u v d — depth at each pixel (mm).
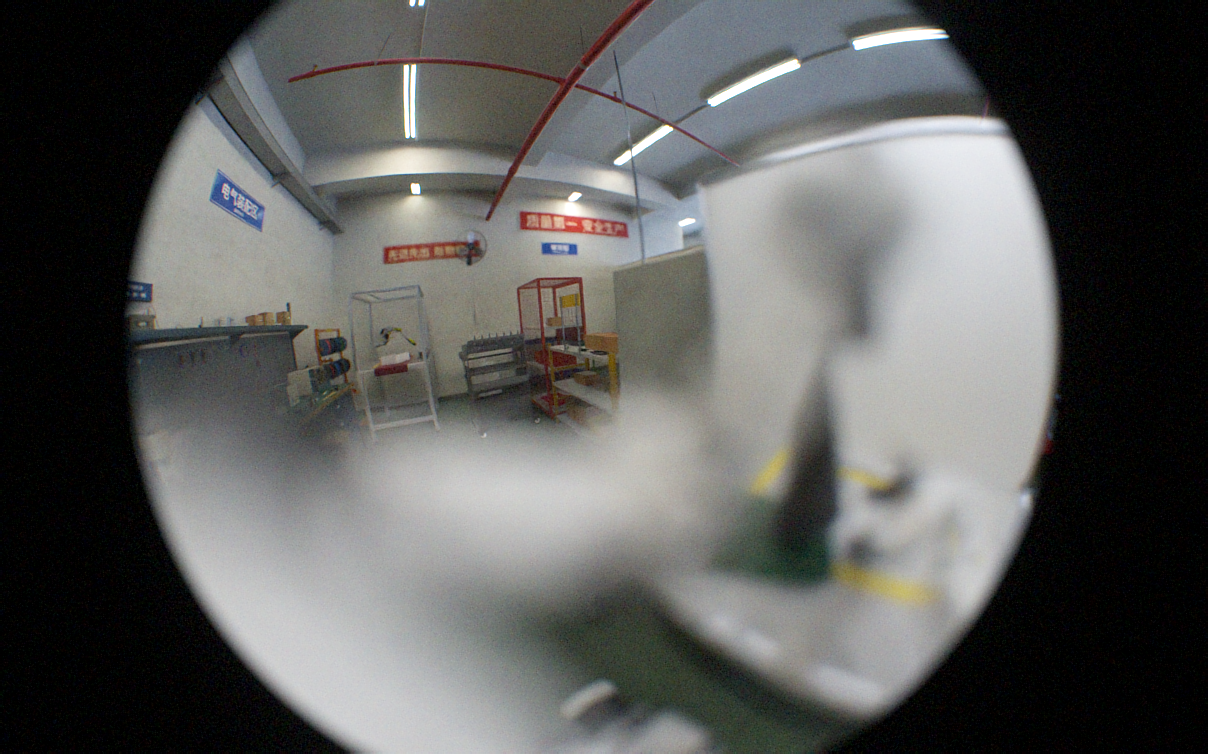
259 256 1081
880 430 478
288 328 1446
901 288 402
